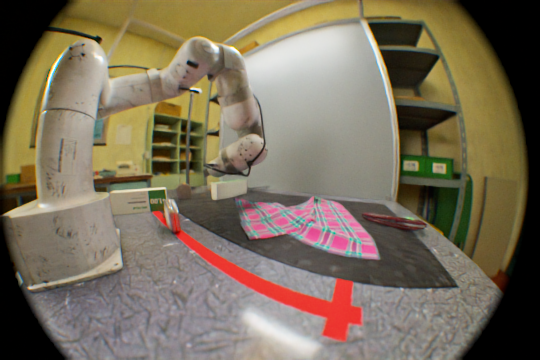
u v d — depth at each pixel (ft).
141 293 0.214
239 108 0.833
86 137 0.228
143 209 0.832
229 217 0.903
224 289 0.311
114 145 3.452
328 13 2.351
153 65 3.972
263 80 2.090
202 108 6.346
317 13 2.552
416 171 1.302
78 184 0.205
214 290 0.301
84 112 0.190
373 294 0.232
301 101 1.774
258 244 0.572
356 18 0.927
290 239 0.614
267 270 0.406
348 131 1.475
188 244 0.527
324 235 0.572
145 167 4.773
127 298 0.176
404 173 1.429
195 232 0.652
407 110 1.414
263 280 0.357
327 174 1.688
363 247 0.465
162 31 1.121
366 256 0.402
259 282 0.348
